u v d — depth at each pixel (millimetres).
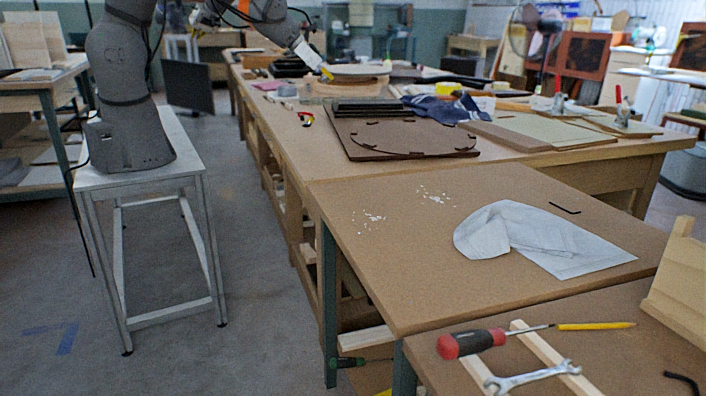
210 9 1814
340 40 7023
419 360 581
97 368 1475
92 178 1309
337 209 1016
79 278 1959
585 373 564
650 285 749
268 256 2157
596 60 4875
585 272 780
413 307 684
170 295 1854
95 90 1970
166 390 1394
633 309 688
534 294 720
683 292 631
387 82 2605
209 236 1505
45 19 3119
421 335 626
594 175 1649
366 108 1773
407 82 2826
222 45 6155
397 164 1319
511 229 919
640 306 689
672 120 3480
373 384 1207
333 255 1197
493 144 1533
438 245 867
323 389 1407
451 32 7845
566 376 544
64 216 2532
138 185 1324
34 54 2519
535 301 724
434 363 576
